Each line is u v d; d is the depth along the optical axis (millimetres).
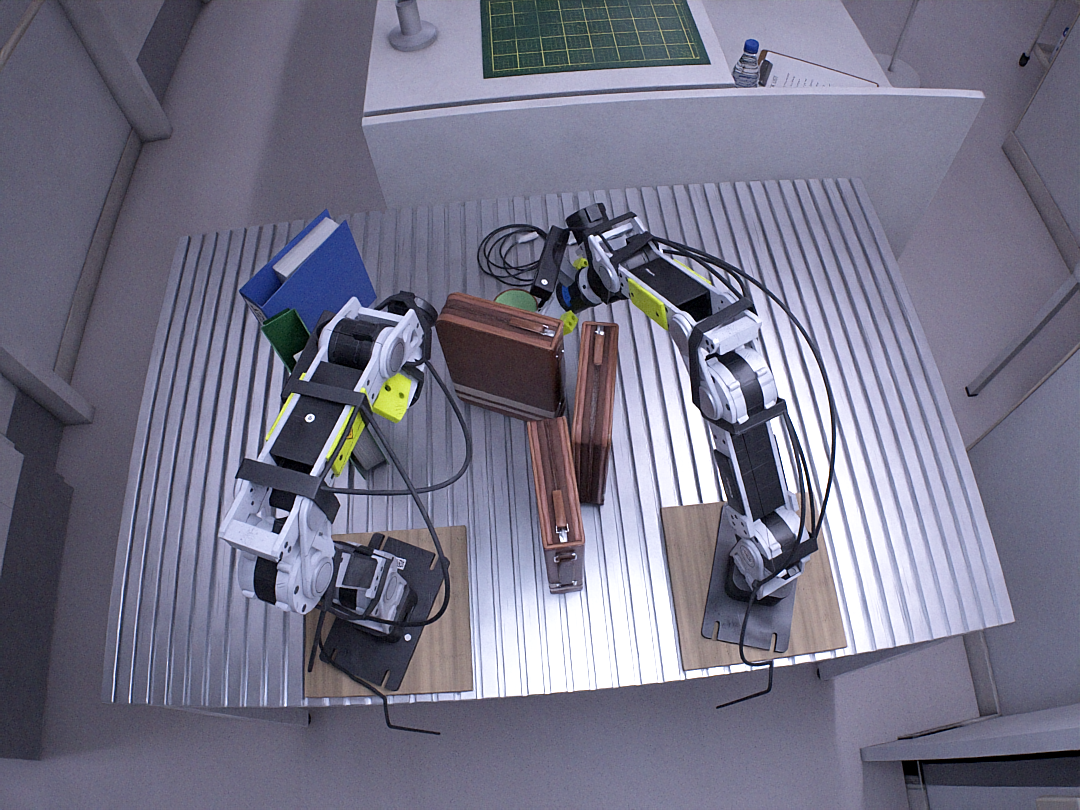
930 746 1292
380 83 1328
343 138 2762
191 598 1044
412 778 1676
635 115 1310
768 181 1407
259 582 641
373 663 974
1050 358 2183
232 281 1333
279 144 2767
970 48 3005
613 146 1377
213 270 1348
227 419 1190
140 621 1036
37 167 2106
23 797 1617
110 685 975
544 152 1377
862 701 1719
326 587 686
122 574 1061
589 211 996
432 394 1200
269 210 2592
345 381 698
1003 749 1030
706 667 967
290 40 3126
